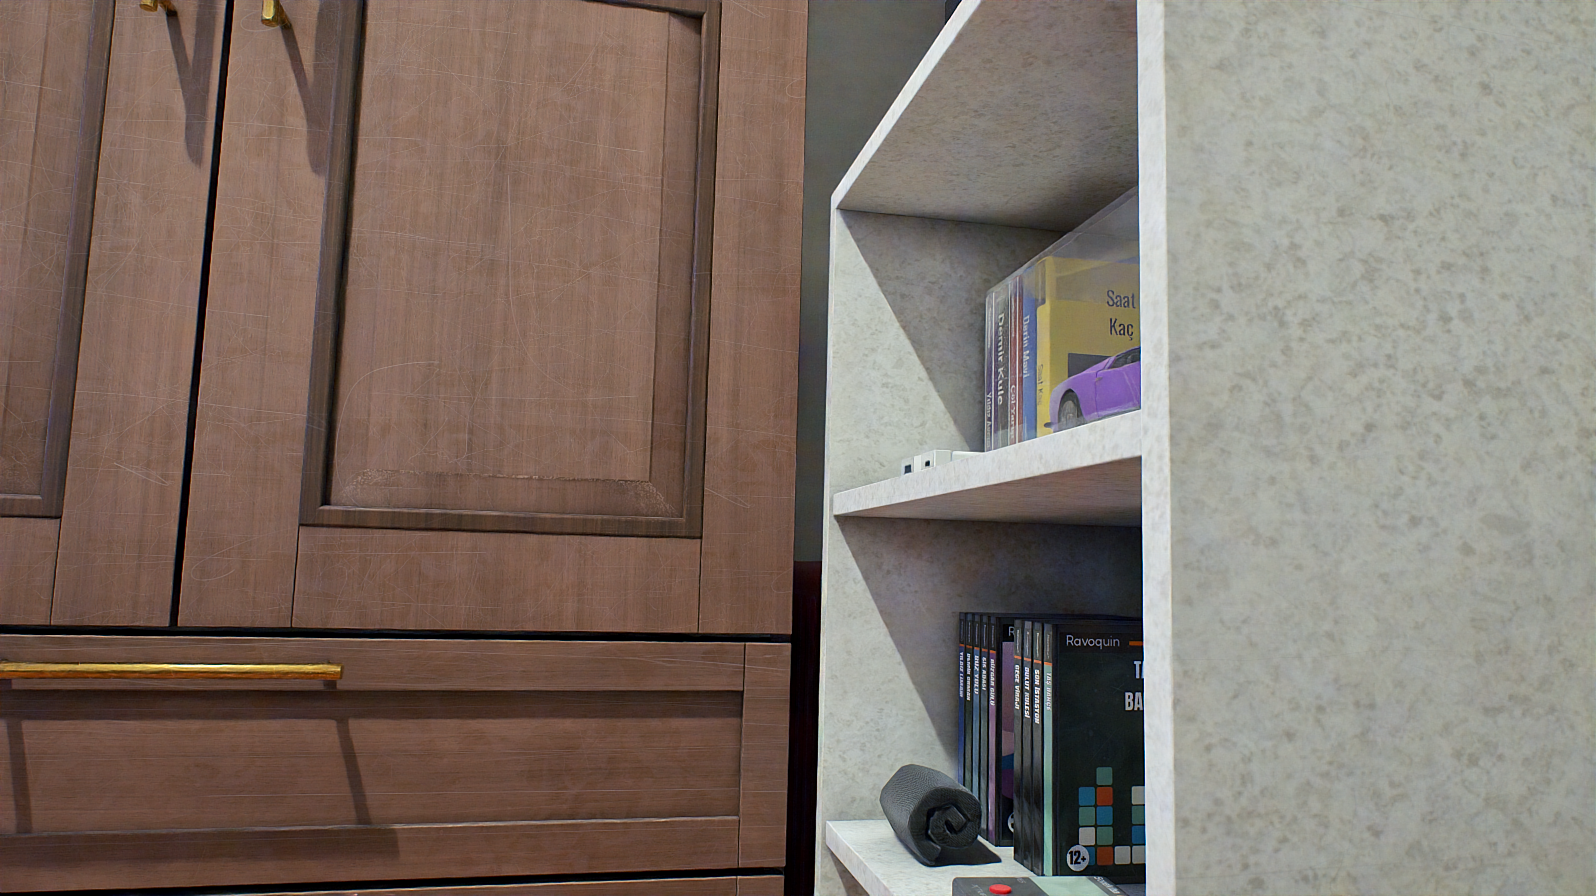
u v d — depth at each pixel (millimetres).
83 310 776
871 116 1566
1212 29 376
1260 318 368
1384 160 386
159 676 724
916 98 674
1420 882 358
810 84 1550
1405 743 363
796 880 1133
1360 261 379
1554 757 375
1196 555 353
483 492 828
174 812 762
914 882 670
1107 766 683
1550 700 377
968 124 711
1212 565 354
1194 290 364
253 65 820
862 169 797
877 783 839
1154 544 361
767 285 890
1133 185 813
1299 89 381
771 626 860
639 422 856
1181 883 340
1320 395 370
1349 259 378
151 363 782
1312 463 366
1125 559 906
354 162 835
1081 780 678
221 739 773
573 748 825
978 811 713
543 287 851
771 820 844
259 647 778
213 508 781
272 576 785
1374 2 393
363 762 792
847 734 838
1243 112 375
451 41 856
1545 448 388
